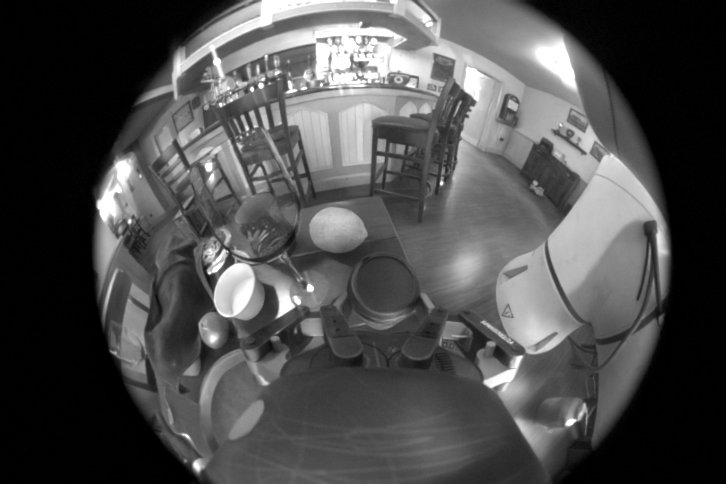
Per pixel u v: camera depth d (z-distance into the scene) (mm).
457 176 2055
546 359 677
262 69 1664
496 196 1860
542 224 1638
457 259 1205
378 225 322
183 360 79
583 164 1234
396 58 1411
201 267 171
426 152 929
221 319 162
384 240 301
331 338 60
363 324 214
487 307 975
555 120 1392
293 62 2022
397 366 54
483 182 2061
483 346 69
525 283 185
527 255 215
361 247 289
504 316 207
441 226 1408
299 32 622
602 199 55
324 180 1567
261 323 196
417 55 1364
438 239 1314
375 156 1050
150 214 1150
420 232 1349
